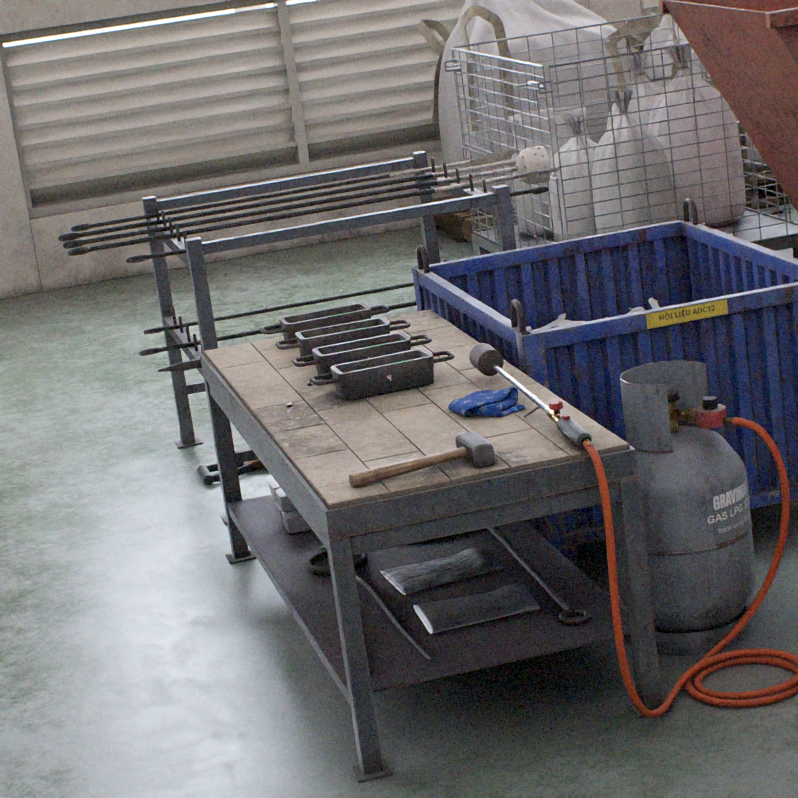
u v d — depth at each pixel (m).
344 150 9.821
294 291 8.771
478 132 8.709
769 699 4.181
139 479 6.340
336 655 4.307
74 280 9.525
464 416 4.418
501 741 4.183
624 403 4.442
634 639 4.192
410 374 4.706
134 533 5.825
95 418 7.132
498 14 9.012
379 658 4.261
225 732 4.406
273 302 8.609
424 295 5.700
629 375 4.510
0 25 9.199
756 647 4.475
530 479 4.046
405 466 4.056
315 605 4.610
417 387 4.720
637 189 7.717
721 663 4.384
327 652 4.330
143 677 4.769
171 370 5.782
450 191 6.273
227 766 4.239
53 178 9.519
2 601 5.411
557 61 8.926
